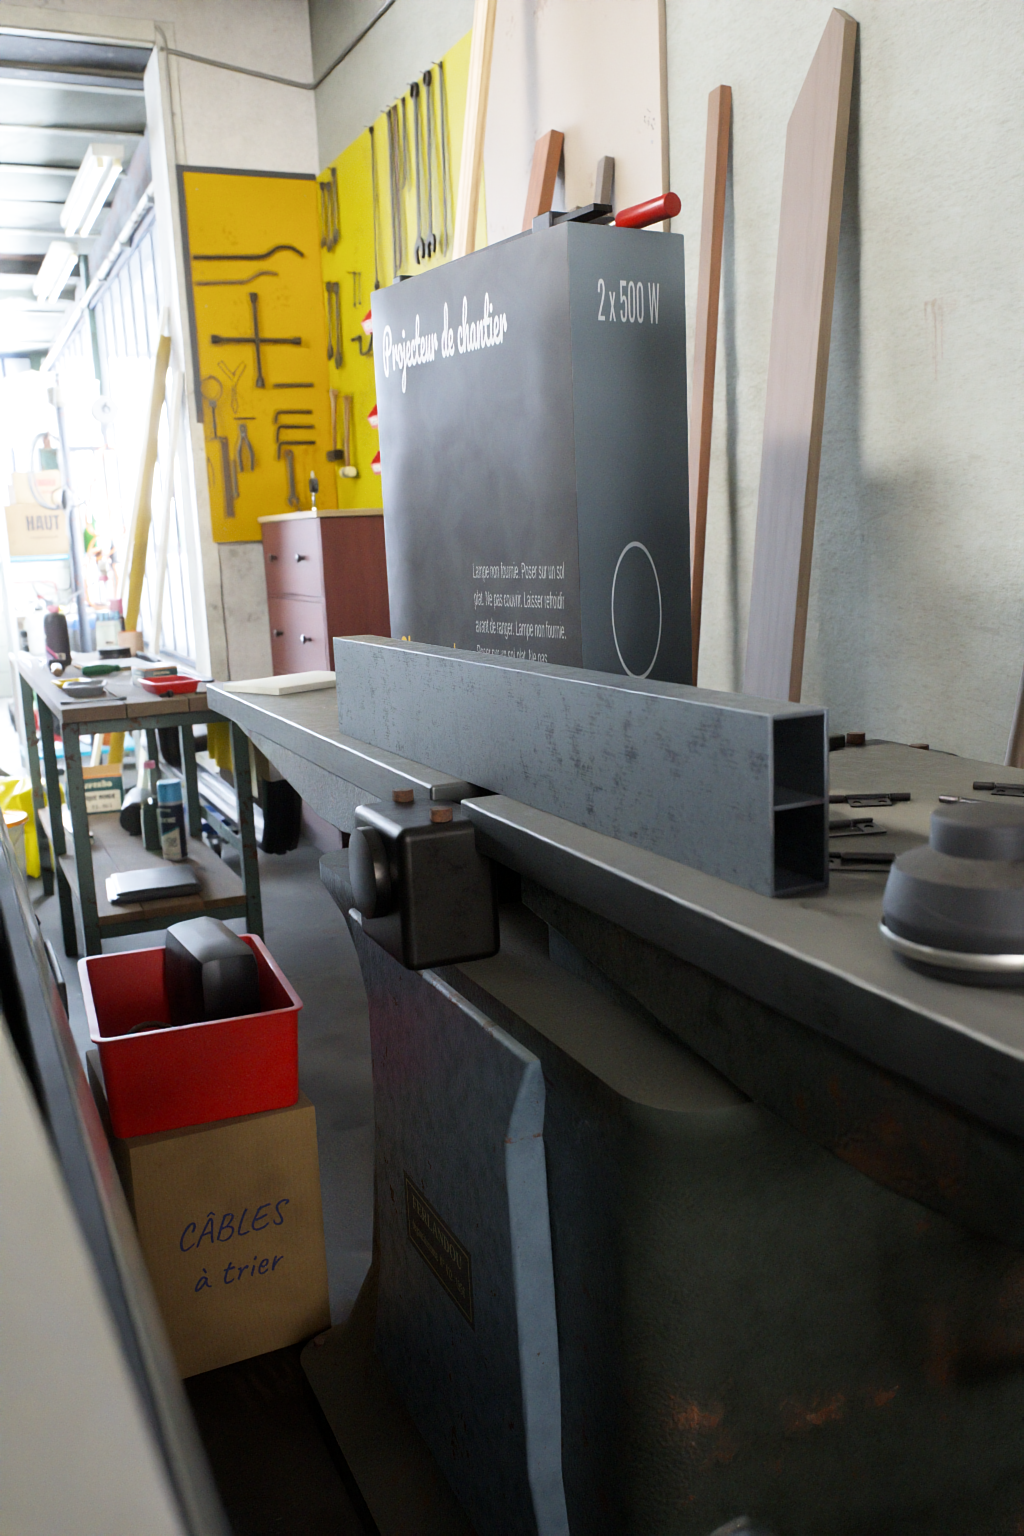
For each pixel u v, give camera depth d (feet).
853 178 7.578
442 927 4.073
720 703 3.061
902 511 7.523
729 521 9.138
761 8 8.168
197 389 16.371
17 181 20.062
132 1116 5.859
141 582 16.977
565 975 3.998
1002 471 6.799
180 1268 5.979
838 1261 3.591
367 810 4.307
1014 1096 2.055
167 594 21.454
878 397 7.598
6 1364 0.906
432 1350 4.722
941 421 7.158
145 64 16.252
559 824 3.737
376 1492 5.022
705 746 3.086
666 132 9.266
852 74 7.422
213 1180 5.991
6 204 21.286
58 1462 0.891
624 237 4.846
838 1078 2.658
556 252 4.772
